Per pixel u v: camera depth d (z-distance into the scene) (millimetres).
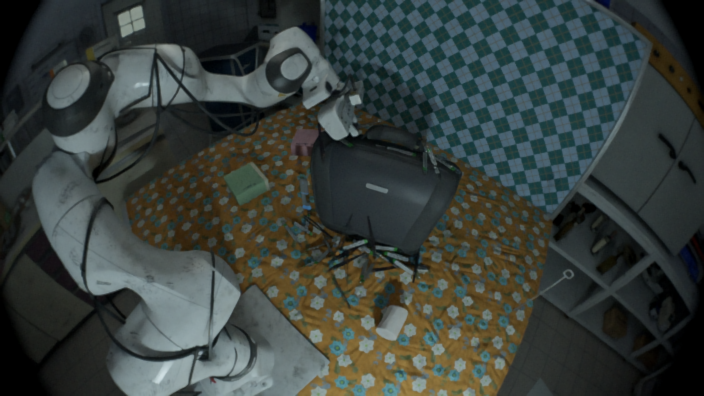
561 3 408
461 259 710
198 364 234
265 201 837
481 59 747
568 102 588
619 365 731
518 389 891
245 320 540
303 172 950
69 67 119
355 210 665
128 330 172
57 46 923
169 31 2291
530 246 743
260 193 854
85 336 791
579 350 964
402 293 632
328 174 638
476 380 449
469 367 477
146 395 145
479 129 921
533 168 822
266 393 417
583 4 349
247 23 3183
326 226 767
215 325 242
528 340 1105
